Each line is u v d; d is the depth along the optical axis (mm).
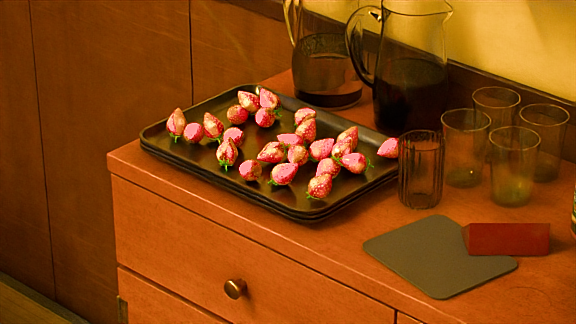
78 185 3120
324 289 1995
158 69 2797
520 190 2132
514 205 2093
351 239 2006
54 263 3296
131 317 2336
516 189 2134
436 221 2043
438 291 1888
